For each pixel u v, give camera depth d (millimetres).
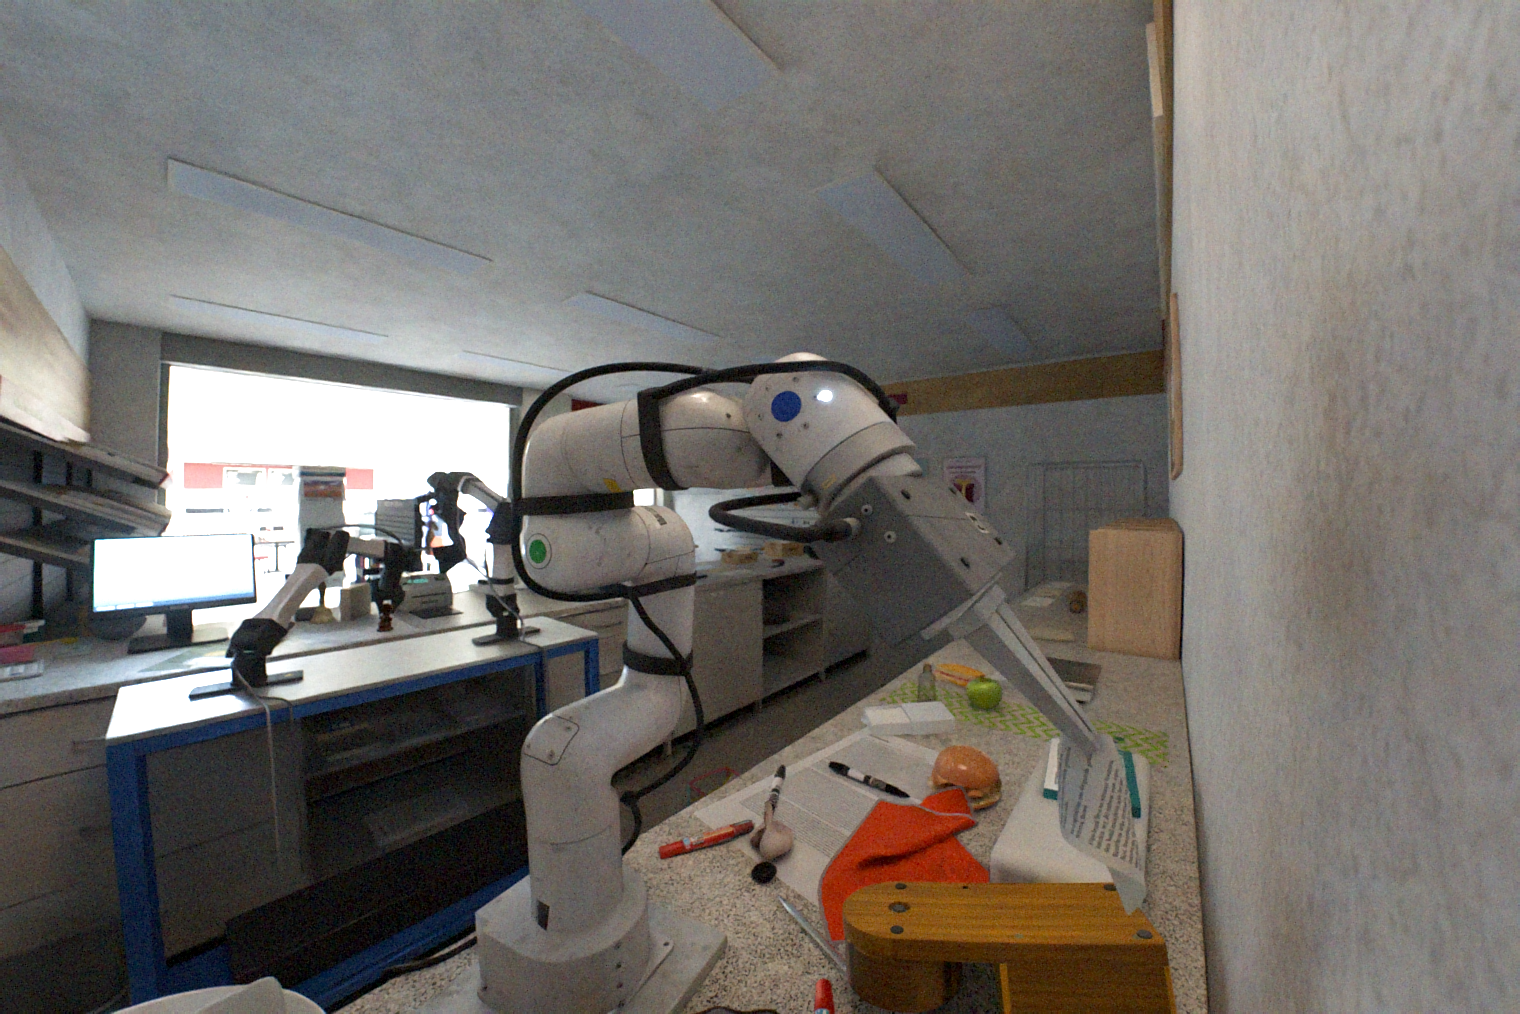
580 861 406
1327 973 164
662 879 586
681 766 479
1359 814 152
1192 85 624
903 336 3991
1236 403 437
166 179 1764
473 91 1458
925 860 618
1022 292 3065
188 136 1551
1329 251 184
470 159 1782
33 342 1857
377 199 1999
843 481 291
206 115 1467
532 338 3966
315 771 1406
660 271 2810
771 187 2022
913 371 5112
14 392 1529
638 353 4458
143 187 1800
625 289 3052
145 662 1208
